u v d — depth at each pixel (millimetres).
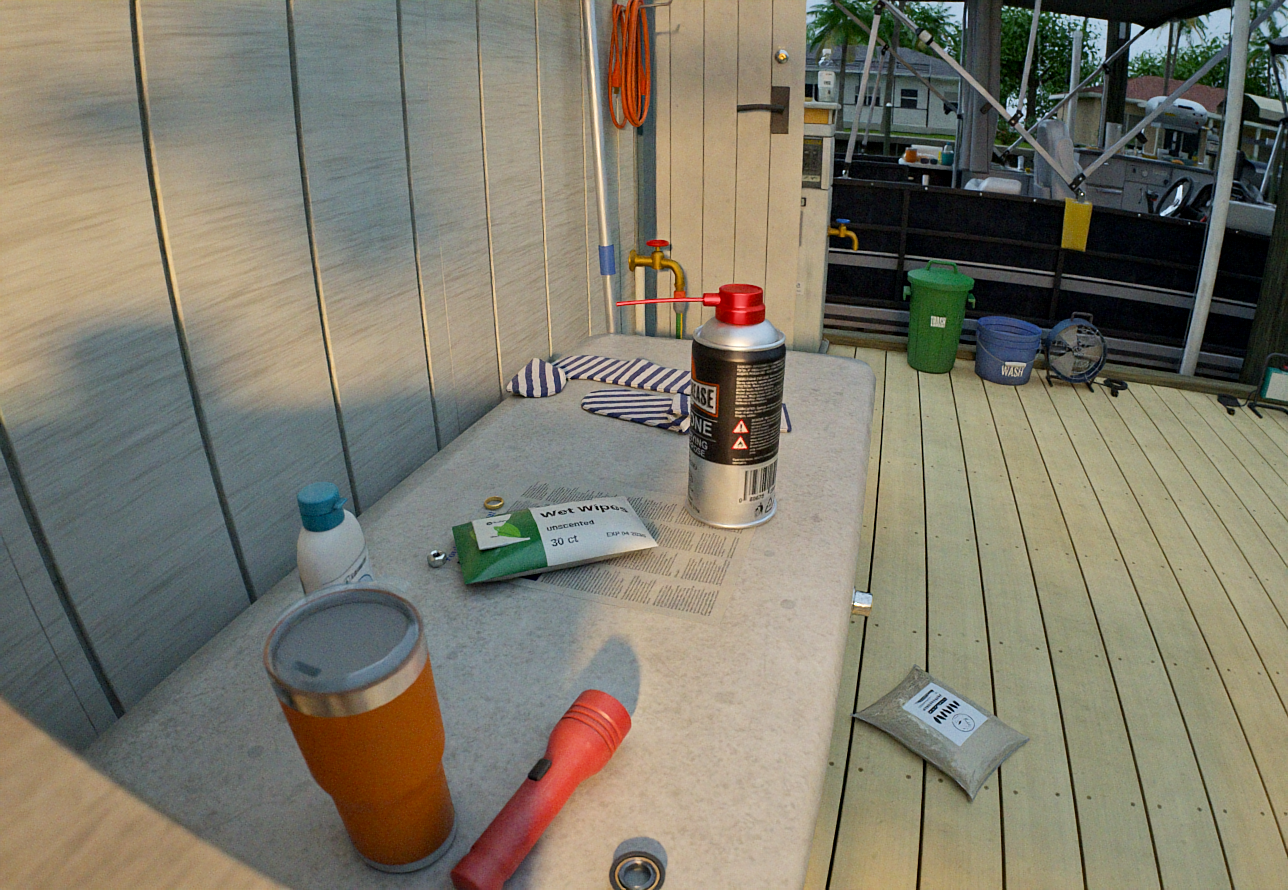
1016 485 2013
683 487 850
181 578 650
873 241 3658
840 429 992
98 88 482
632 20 1427
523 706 539
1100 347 2639
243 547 731
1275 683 1188
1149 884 860
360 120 813
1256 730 1088
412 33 870
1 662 458
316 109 739
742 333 694
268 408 748
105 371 544
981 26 3275
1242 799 958
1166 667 1286
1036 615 1479
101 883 98
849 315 3805
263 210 696
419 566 707
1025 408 2535
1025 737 1154
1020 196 3286
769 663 580
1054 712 1216
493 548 683
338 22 738
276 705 527
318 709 324
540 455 928
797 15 1757
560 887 398
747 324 699
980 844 982
